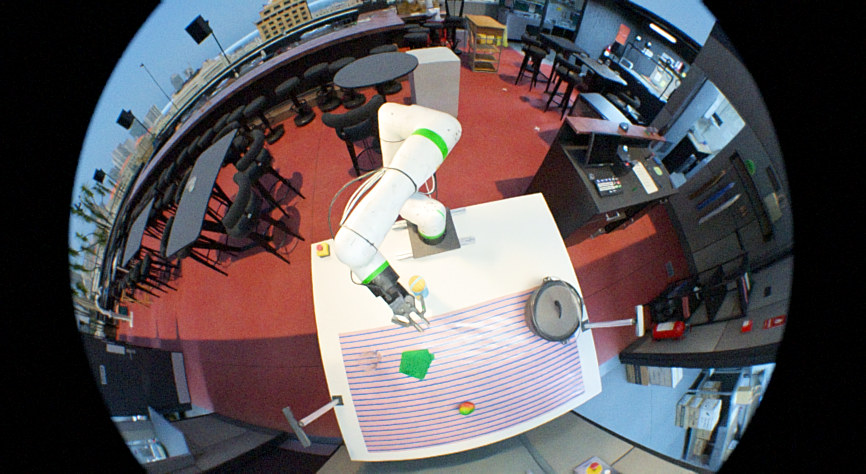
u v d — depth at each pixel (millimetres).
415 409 849
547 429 916
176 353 1330
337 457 971
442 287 1062
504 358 922
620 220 1563
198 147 2125
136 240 1059
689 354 619
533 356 914
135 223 1218
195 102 2641
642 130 1014
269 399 1409
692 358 581
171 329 1576
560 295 893
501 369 904
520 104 2686
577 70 1668
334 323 1011
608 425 1167
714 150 1392
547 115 2601
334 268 1116
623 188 1028
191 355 1476
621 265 1763
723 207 760
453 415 830
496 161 2251
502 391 862
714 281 739
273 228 2079
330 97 2871
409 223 1151
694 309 1001
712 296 701
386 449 762
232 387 1405
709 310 670
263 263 1931
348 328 1002
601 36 2290
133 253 983
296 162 2426
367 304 1044
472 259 1106
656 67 1922
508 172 2193
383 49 2141
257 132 1303
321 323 1011
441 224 943
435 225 915
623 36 2044
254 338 1638
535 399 829
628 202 990
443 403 857
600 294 1681
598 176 1054
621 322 649
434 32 2880
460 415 829
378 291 582
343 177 2258
